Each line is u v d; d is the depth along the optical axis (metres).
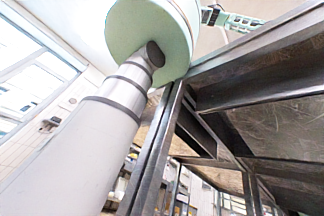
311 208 1.231
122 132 0.308
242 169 1.172
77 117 0.290
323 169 0.924
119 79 0.368
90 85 3.484
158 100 0.810
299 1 1.852
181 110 0.713
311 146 0.556
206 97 0.571
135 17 0.440
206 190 5.507
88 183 0.246
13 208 0.211
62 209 0.222
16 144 2.519
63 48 3.248
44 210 0.214
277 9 1.922
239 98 0.472
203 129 0.870
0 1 2.808
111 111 0.305
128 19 0.451
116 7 0.436
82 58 3.467
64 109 3.014
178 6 0.442
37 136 2.683
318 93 0.386
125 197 0.372
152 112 0.832
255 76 0.490
